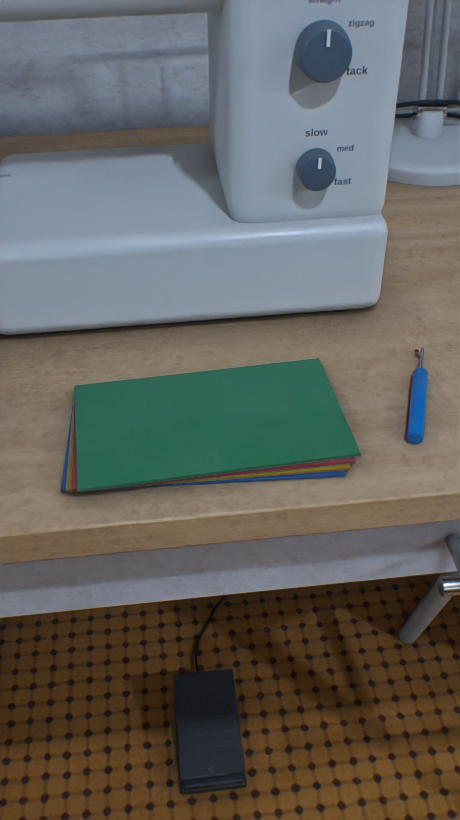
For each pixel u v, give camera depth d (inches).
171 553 19.68
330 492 18.18
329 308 23.46
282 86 19.58
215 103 23.18
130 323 23.02
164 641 48.58
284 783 41.73
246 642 48.42
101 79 36.07
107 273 21.82
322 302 23.22
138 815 40.60
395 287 25.11
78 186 24.04
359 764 42.45
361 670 46.80
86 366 22.12
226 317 23.29
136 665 47.32
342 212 21.97
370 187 21.57
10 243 21.33
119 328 23.57
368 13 18.72
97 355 22.52
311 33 18.35
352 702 45.23
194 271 22.09
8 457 19.28
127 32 34.93
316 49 18.49
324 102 19.95
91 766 42.62
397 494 18.09
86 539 17.74
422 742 43.33
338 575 21.00
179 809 40.79
